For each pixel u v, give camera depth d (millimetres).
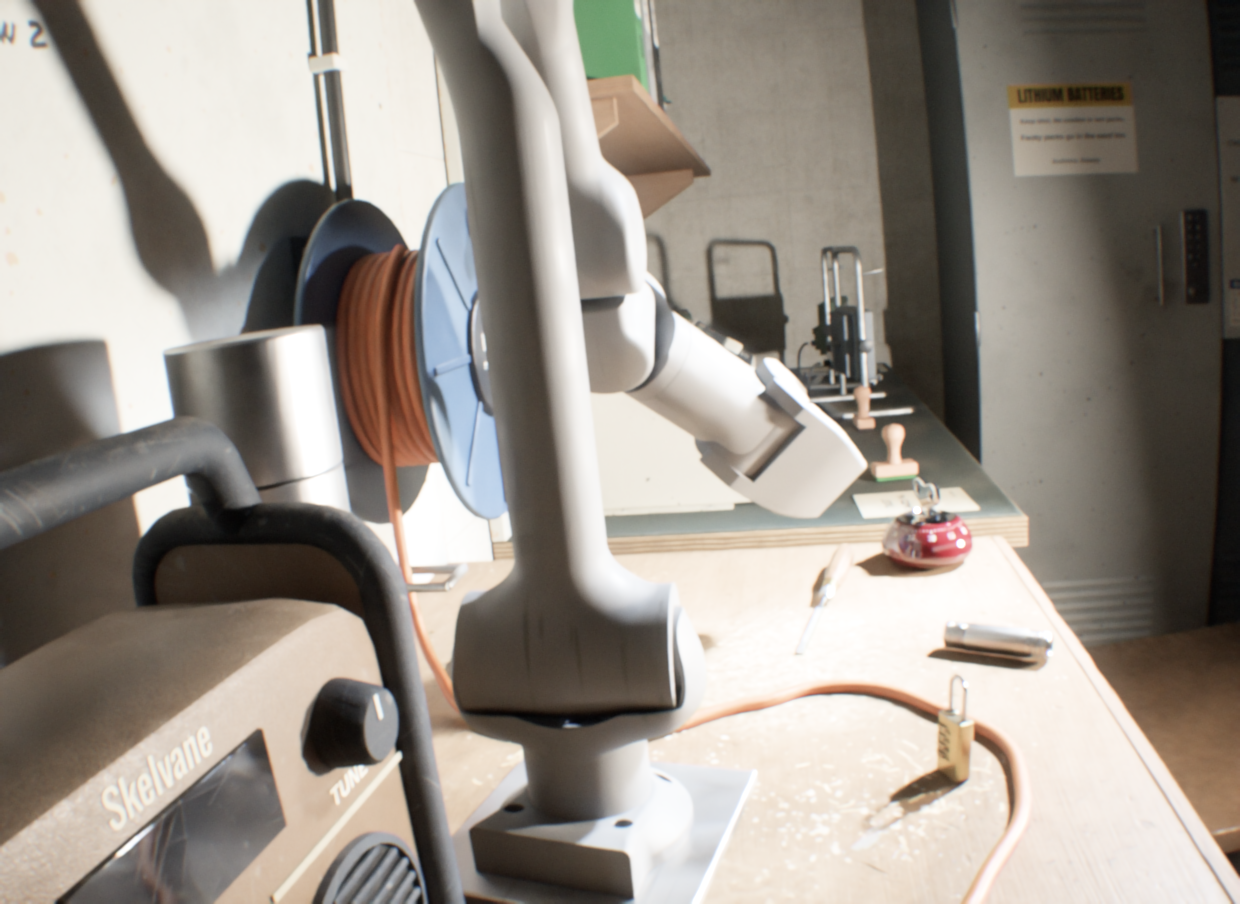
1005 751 520
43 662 286
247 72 643
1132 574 2149
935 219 2491
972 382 2186
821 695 633
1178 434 2051
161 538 370
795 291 2626
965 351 2243
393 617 353
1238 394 2018
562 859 438
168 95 548
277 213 689
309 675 307
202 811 244
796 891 433
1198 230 1923
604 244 534
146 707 244
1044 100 1934
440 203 663
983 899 397
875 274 2574
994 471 2156
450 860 382
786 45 2465
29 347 432
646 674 433
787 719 606
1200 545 2100
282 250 696
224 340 448
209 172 597
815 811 499
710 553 963
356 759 307
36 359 437
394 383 683
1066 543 2163
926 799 494
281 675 291
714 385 642
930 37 2226
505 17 454
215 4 597
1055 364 2071
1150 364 2028
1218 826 1053
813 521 1170
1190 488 2074
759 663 695
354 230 727
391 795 356
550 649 437
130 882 213
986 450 2148
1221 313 1967
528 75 383
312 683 308
